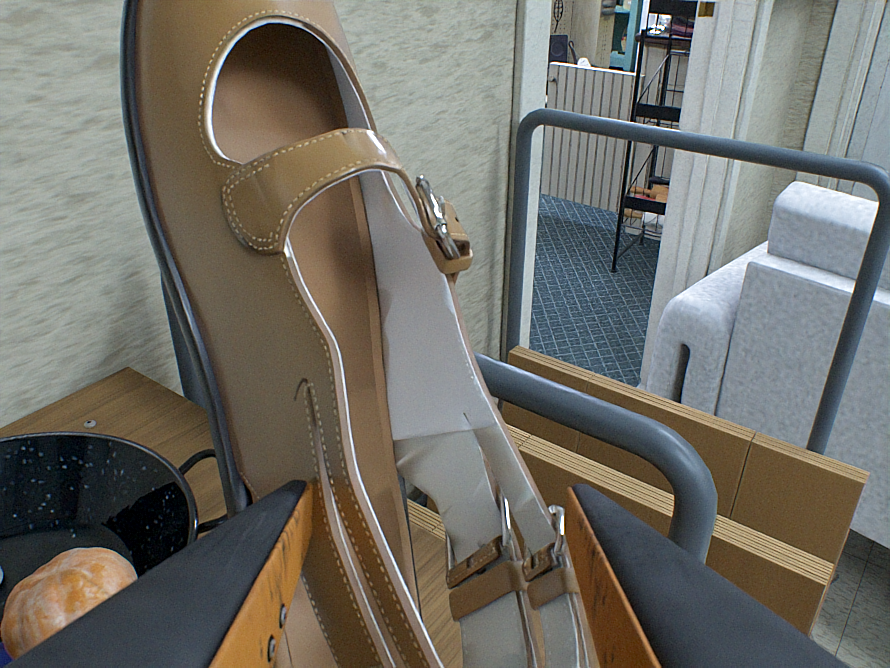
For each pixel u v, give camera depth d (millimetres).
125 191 559
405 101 784
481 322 1057
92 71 512
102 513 428
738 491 902
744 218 2098
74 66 502
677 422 922
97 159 534
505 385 399
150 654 94
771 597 728
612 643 117
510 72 928
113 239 562
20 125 485
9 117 479
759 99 1863
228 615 108
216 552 125
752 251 1596
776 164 761
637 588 116
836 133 2090
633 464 979
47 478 434
